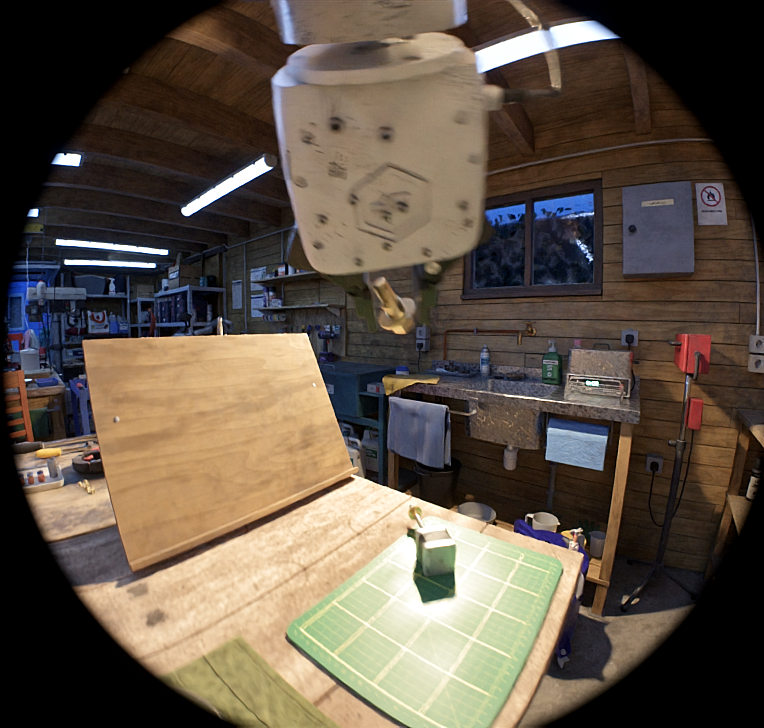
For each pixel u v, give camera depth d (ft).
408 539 1.614
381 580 1.331
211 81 4.530
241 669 0.887
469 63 0.401
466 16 3.474
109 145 5.273
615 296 5.333
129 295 17.707
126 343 1.604
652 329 5.030
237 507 1.688
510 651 0.976
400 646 1.014
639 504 5.257
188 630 1.021
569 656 3.579
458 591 1.264
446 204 0.554
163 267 17.402
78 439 2.680
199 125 4.873
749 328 4.148
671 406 4.922
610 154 5.138
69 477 2.044
